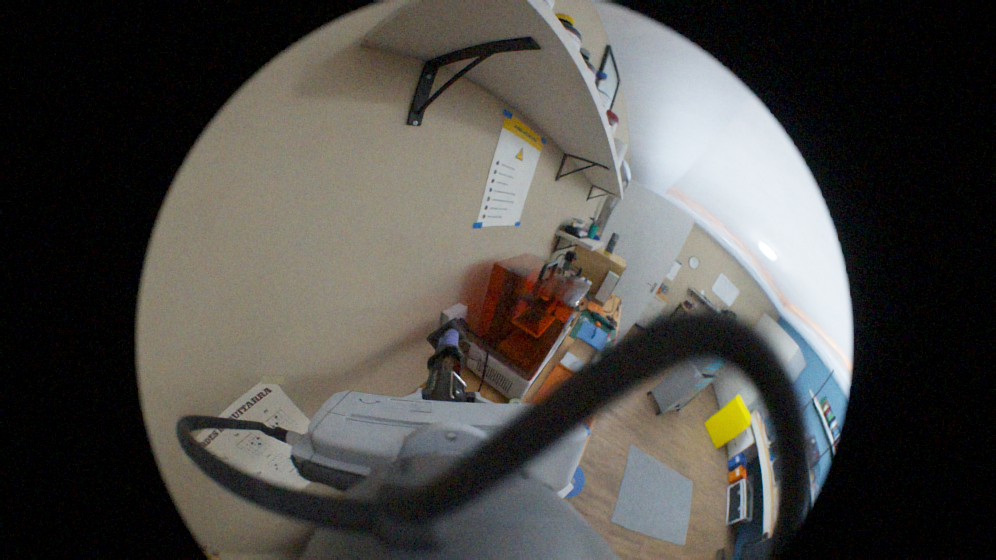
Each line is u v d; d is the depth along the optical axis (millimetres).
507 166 381
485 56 72
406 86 110
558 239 997
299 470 62
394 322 416
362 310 325
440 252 411
